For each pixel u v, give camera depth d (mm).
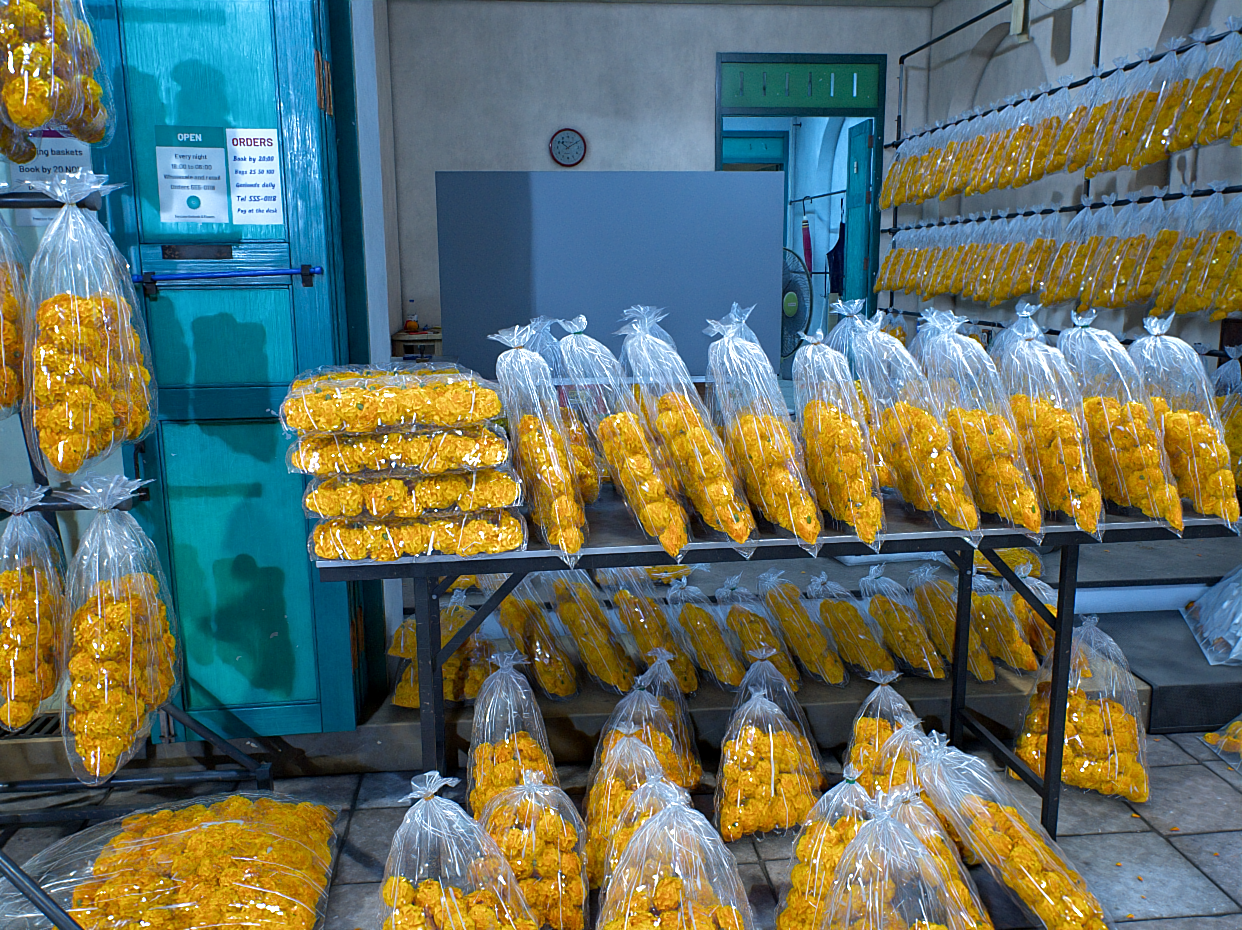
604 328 4486
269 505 2403
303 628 2469
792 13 7610
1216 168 4858
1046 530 2068
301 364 2342
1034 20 6193
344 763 2595
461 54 7447
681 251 4455
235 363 2333
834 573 3418
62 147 2434
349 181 2504
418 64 7432
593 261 4427
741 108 7694
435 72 7453
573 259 4417
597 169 7690
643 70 7587
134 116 2208
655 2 7480
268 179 2268
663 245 4443
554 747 2641
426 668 1952
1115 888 2113
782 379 10940
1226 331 4591
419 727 2596
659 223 4424
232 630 2447
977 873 2169
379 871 2192
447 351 4440
